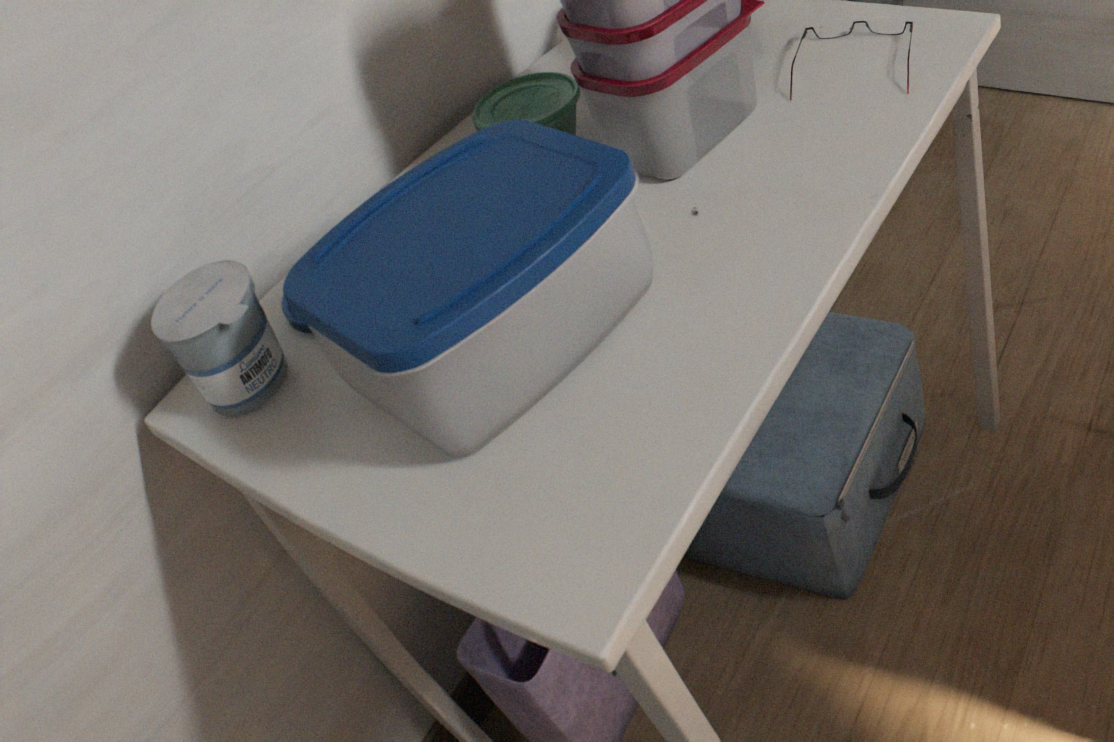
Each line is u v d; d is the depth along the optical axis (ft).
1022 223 6.870
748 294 2.709
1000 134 7.832
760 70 3.799
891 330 4.938
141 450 2.197
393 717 3.203
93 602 1.991
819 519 4.035
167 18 2.276
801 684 4.041
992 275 6.416
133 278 2.201
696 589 4.449
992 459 5.150
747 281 2.756
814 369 4.682
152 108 2.252
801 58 3.872
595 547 1.992
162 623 2.199
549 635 1.796
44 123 1.885
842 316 5.039
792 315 2.636
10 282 1.805
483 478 2.135
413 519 2.013
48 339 1.907
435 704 3.184
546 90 3.343
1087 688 4.025
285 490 2.035
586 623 1.828
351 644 3.030
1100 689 4.019
